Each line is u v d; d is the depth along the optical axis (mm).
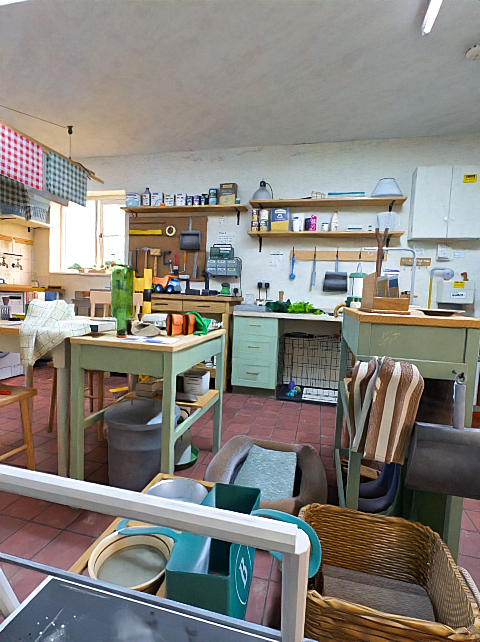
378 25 1858
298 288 3418
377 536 957
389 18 1809
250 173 3461
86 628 447
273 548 264
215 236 3593
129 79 2430
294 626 303
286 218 3273
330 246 3317
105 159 3850
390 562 948
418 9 1746
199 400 1702
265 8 1781
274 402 2913
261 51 2094
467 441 884
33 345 1361
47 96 2693
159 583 794
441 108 2618
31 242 4103
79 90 2592
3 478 329
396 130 2983
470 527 1384
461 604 723
